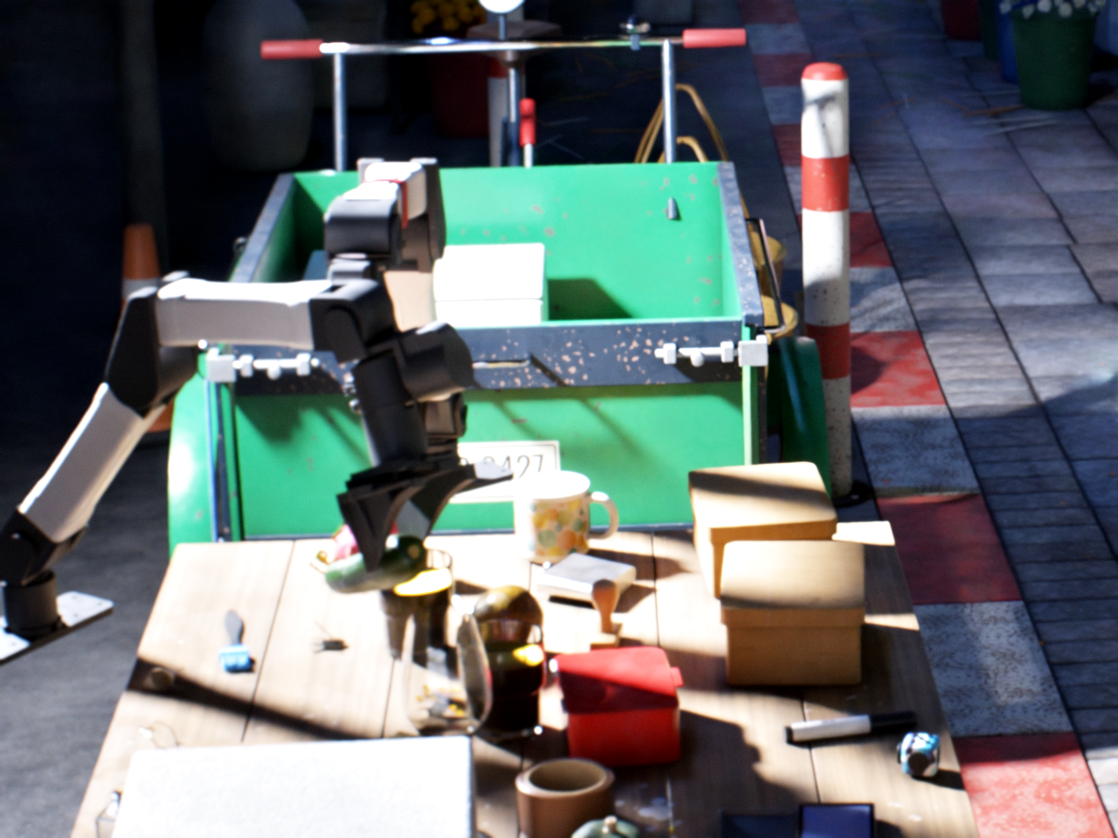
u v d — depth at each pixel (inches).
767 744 113.72
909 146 358.09
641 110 377.65
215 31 337.52
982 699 194.90
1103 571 218.61
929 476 238.96
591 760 107.51
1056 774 183.44
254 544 134.41
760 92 388.97
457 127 360.76
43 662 198.01
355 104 377.75
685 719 115.95
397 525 117.06
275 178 340.25
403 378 114.01
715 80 396.66
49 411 253.11
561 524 131.56
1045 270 302.29
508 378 169.99
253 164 340.83
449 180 207.19
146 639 122.84
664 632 124.83
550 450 171.70
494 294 194.45
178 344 116.20
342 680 119.09
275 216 193.79
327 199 206.34
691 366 171.27
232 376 166.75
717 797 108.97
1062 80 377.59
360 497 113.50
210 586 129.08
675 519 173.83
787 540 128.44
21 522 120.05
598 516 173.15
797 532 128.21
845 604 118.58
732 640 118.57
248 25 336.47
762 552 124.30
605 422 171.74
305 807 87.57
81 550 219.61
